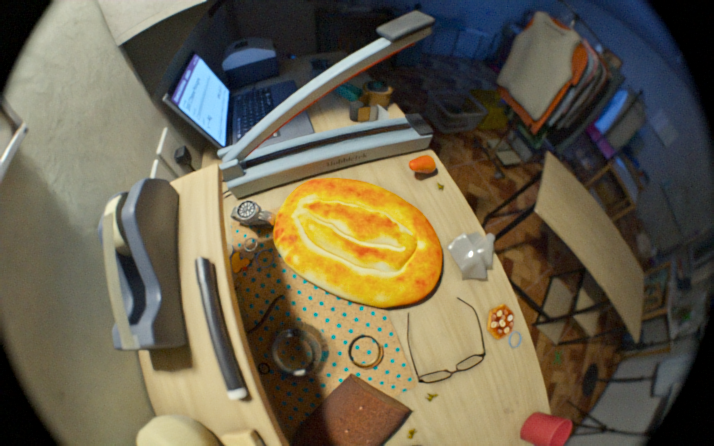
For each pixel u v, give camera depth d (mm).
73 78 72
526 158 1639
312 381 303
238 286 367
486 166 1722
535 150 1604
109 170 167
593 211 671
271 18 1646
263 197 462
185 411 120
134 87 210
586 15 1151
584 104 818
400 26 254
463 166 1695
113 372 91
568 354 964
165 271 164
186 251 198
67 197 93
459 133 1894
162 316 135
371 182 490
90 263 116
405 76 2354
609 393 560
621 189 1951
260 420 131
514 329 347
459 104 1982
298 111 349
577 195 704
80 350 65
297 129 532
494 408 270
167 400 121
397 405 261
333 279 349
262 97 604
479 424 257
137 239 137
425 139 502
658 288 680
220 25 843
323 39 2271
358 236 383
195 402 128
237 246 404
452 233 442
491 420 258
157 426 76
